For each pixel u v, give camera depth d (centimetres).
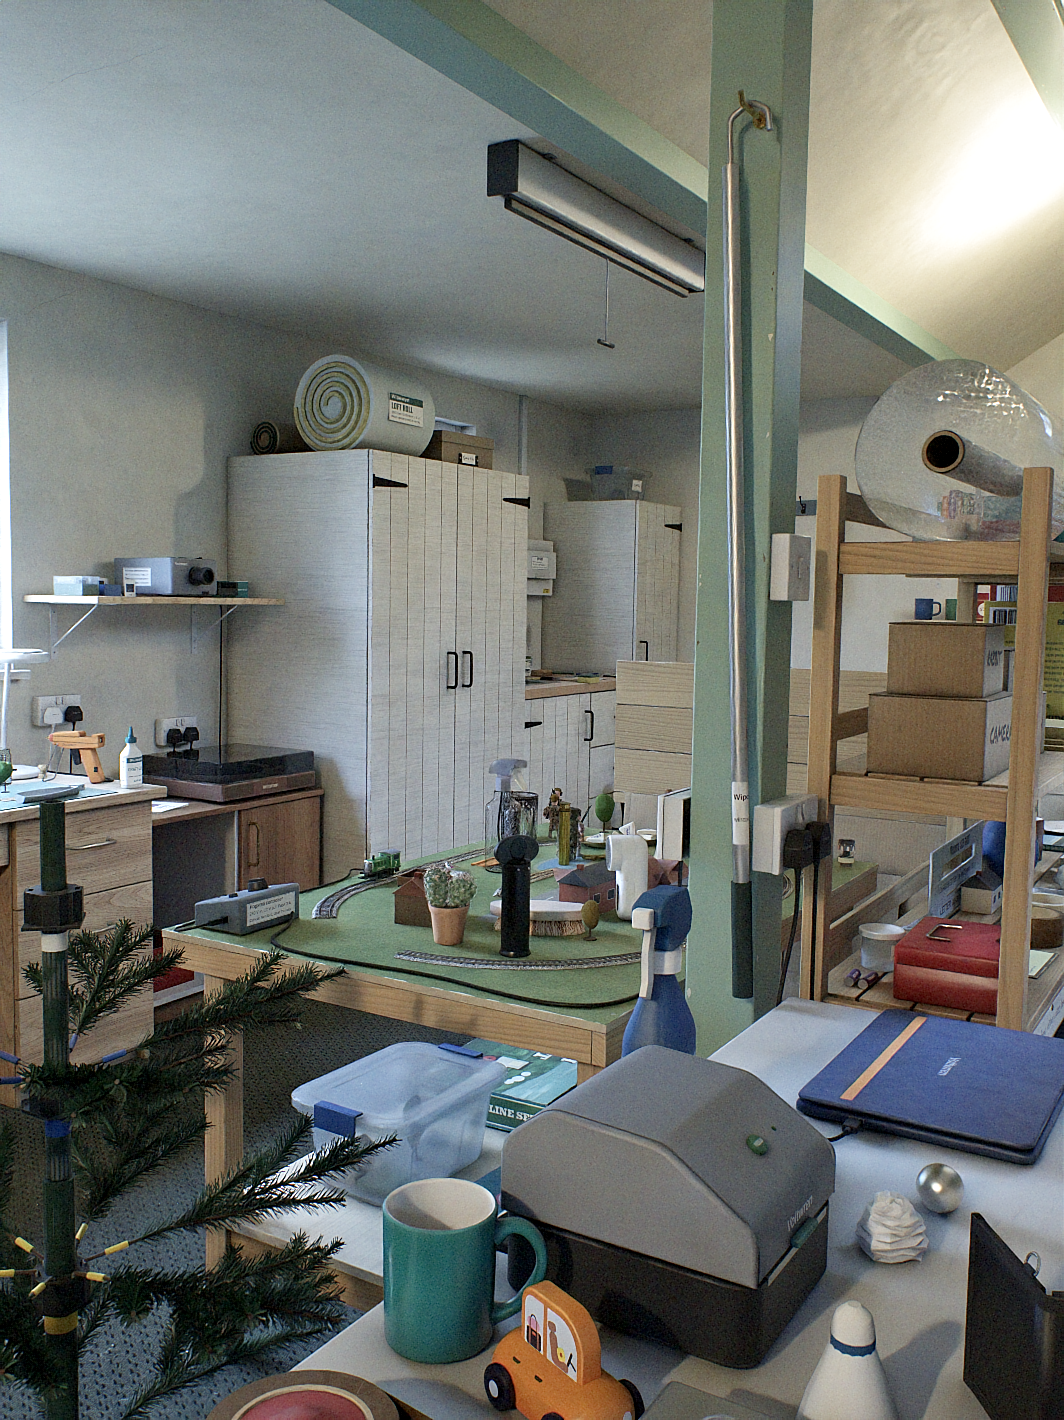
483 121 251.4
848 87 281.9
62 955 128.7
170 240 340.2
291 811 403.3
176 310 410.0
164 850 401.7
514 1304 87.3
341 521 408.0
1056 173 377.7
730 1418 68.0
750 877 166.1
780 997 164.2
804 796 171.9
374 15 196.4
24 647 368.6
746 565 163.7
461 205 305.6
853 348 468.8
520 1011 166.0
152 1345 210.8
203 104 245.1
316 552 414.3
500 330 447.8
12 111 250.2
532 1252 91.6
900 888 218.9
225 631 437.1
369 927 204.1
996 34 290.3
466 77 219.3
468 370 527.9
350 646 409.3
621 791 332.8
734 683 160.6
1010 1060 137.4
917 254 384.8
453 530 440.0
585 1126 88.7
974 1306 82.6
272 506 423.0
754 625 163.6
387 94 238.7
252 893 201.5
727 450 159.4
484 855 262.7
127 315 393.3
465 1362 85.1
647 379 542.1
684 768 322.8
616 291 388.3
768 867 162.4
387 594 410.4
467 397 553.1
